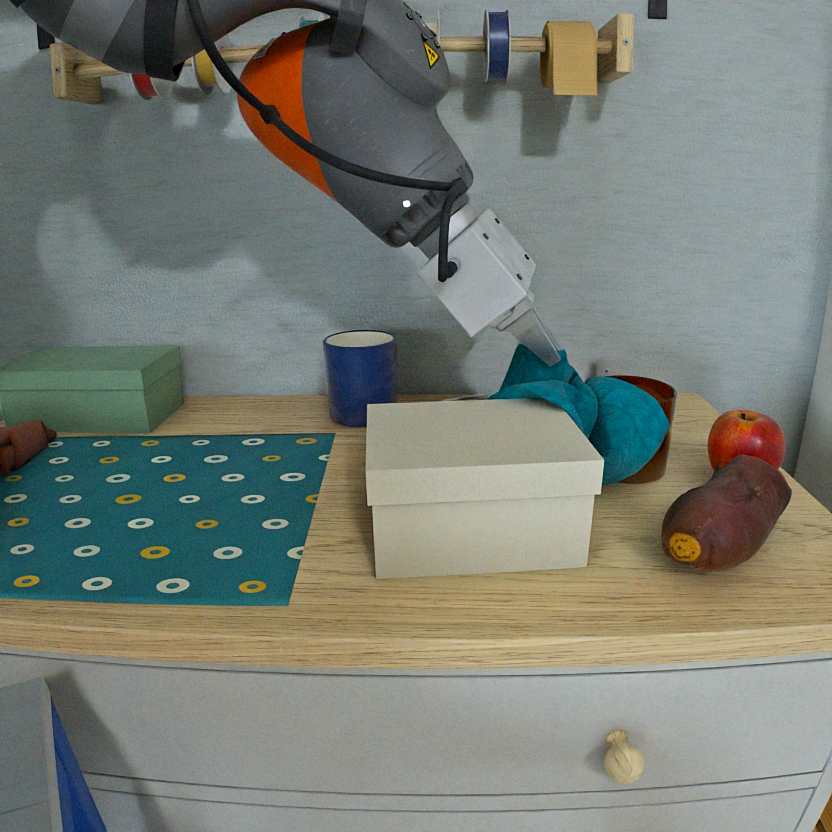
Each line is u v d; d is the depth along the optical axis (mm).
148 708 429
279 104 470
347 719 424
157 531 502
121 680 421
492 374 816
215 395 839
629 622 388
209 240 767
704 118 697
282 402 791
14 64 694
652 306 778
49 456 645
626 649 378
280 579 441
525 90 696
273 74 465
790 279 758
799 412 820
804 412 819
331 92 451
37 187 747
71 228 765
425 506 423
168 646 390
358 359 672
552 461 415
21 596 416
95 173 741
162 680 419
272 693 418
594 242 753
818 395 773
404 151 478
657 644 377
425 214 499
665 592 415
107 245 772
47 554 468
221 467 615
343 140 471
